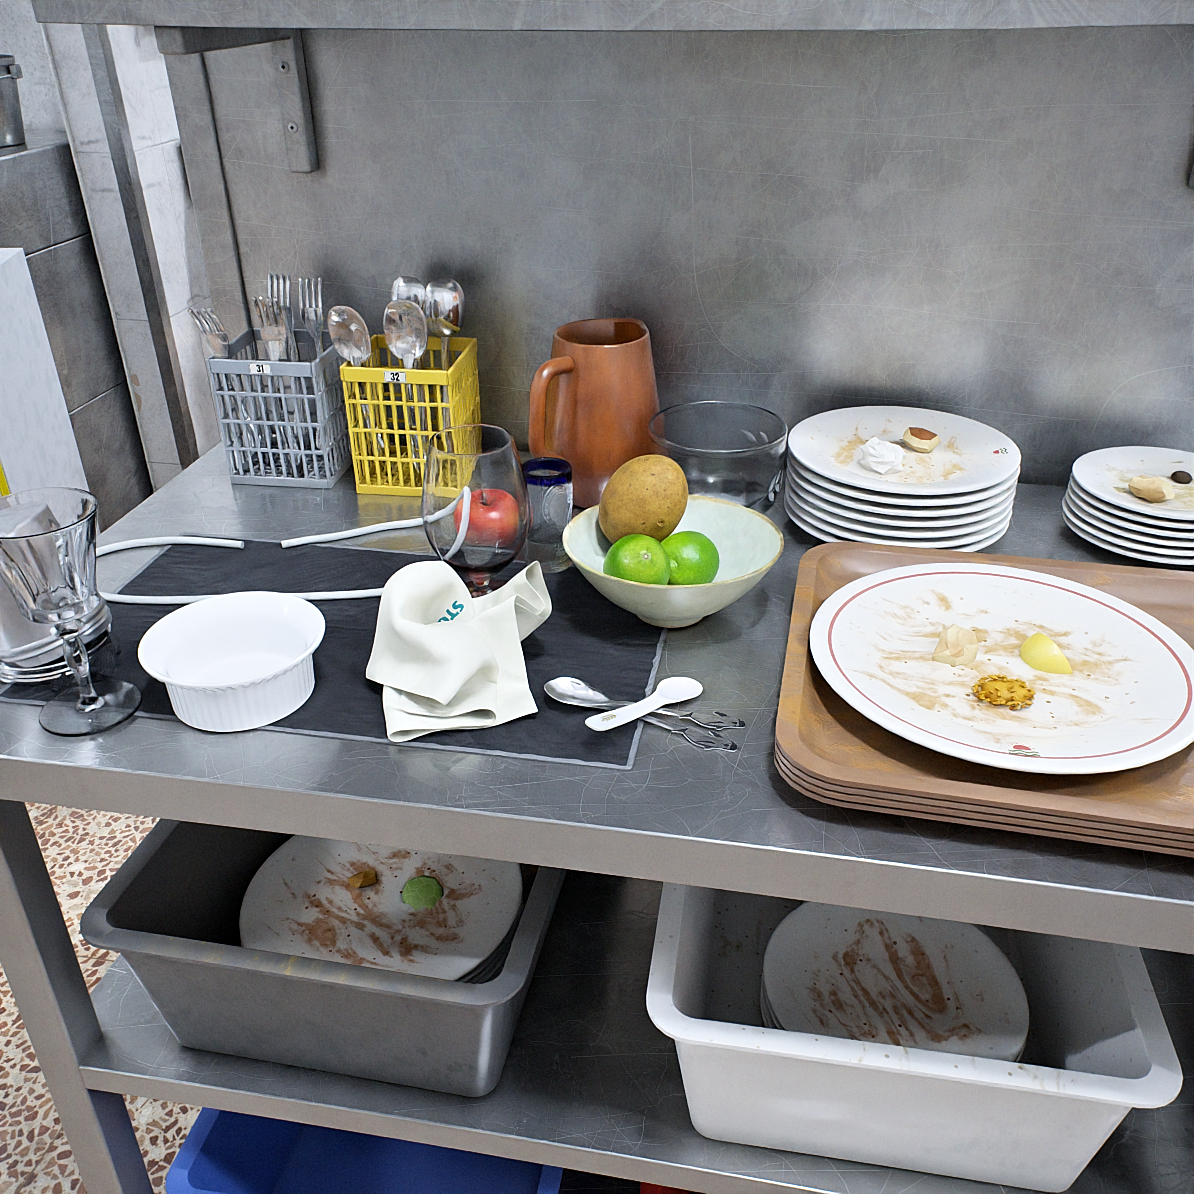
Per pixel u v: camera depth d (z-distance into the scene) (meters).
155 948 0.895
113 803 0.776
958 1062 0.798
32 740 0.789
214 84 1.121
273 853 1.125
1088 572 0.911
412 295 1.127
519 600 0.832
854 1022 0.968
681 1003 0.893
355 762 0.763
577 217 1.117
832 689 0.799
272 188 1.161
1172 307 1.057
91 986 1.692
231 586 0.977
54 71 2.462
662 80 1.041
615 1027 1.028
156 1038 1.025
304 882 1.106
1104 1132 0.827
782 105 1.032
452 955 1.015
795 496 1.033
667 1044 1.012
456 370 1.087
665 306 1.145
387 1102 0.964
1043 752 0.700
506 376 1.216
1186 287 1.046
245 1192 1.194
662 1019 0.830
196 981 0.935
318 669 0.862
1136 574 0.905
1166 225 1.024
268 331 1.097
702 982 1.028
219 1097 0.985
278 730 0.794
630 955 1.101
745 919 1.135
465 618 0.857
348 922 1.065
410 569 0.825
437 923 1.062
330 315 1.057
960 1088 0.823
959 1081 0.817
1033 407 1.126
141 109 2.576
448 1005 0.880
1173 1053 0.805
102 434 2.761
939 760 0.728
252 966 0.878
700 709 0.813
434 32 1.058
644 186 1.090
